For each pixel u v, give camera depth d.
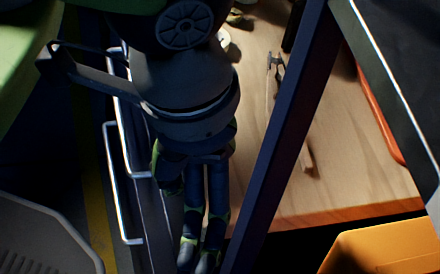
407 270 0.705
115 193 1.542
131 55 0.415
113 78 0.433
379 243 0.727
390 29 0.467
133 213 1.581
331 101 1.067
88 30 2.381
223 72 0.391
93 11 2.439
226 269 0.867
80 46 0.414
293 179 0.957
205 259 0.546
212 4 0.352
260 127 1.008
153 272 1.391
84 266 1.515
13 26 0.840
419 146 0.409
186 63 0.370
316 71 0.580
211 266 0.543
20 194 1.908
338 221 0.964
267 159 0.681
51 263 1.504
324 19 0.532
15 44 0.820
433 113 0.420
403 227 0.746
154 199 1.278
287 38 1.101
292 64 0.595
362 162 0.998
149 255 1.415
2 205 1.576
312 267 1.190
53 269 1.495
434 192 0.395
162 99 0.392
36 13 0.862
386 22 0.472
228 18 1.133
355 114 1.058
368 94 1.076
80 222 1.886
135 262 1.635
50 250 1.525
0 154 1.983
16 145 2.015
